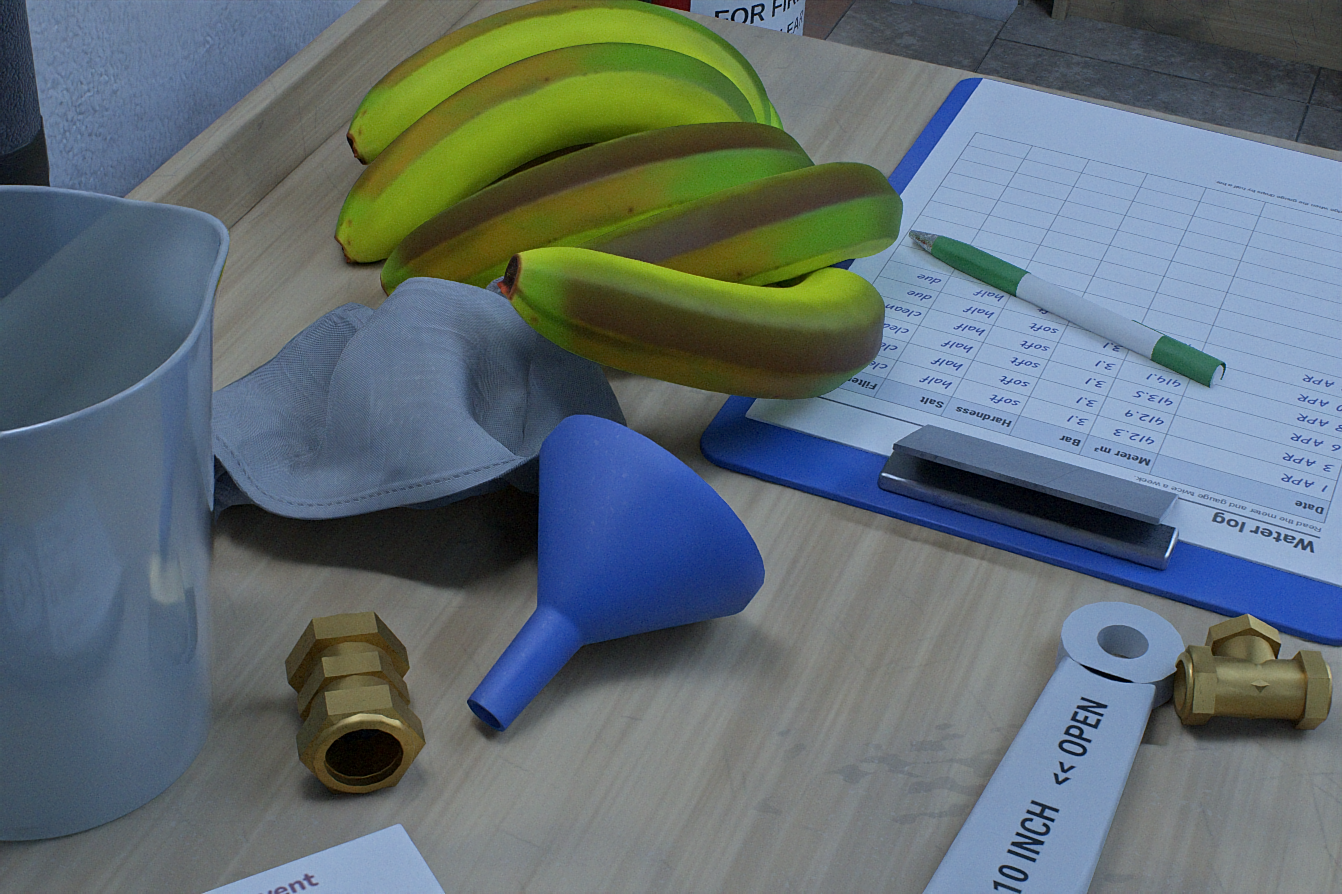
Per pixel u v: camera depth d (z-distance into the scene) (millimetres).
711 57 880
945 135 953
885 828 630
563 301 698
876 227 804
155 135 970
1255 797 647
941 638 697
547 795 635
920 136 954
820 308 746
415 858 589
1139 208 910
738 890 609
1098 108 979
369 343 712
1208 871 622
